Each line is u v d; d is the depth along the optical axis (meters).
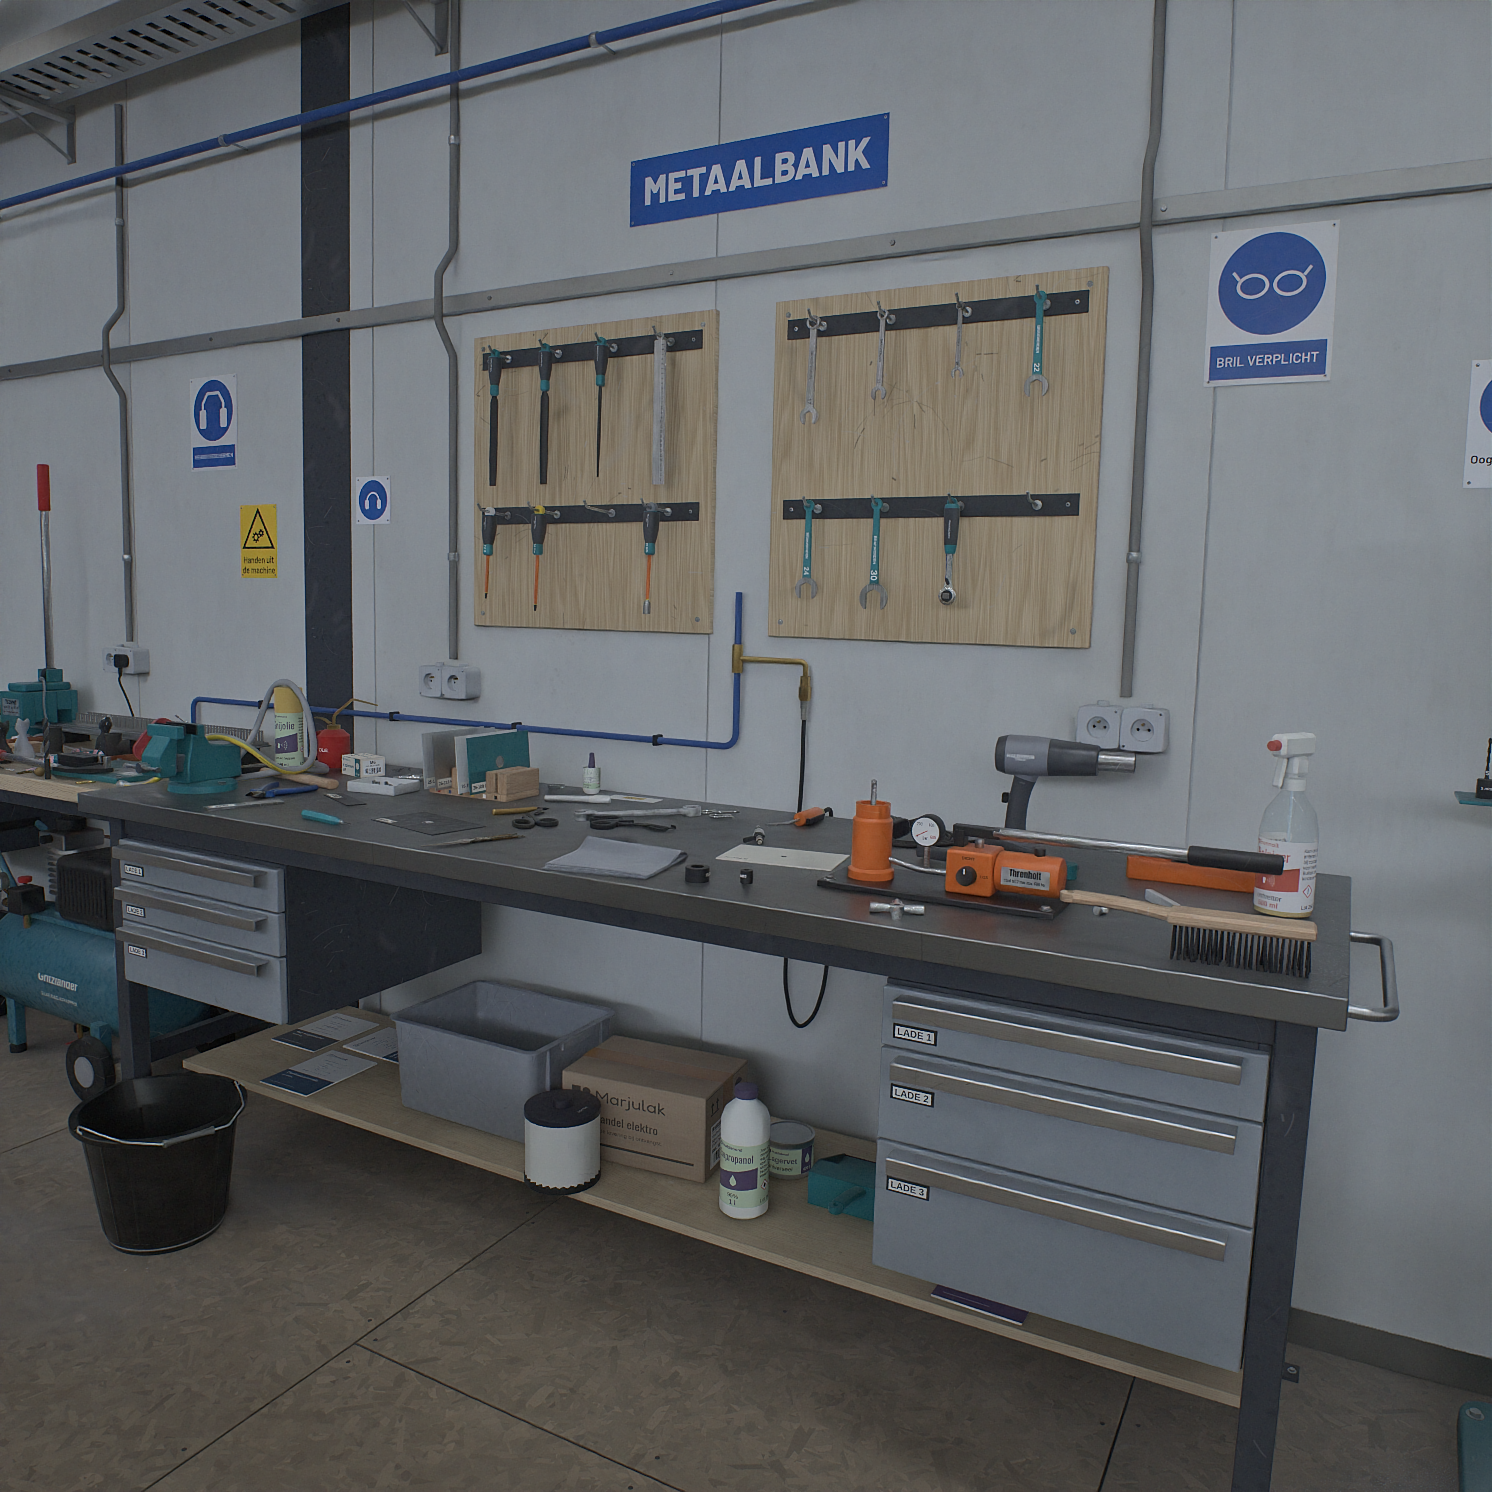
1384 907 1.906
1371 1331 1.967
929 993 1.562
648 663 2.562
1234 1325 1.401
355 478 2.940
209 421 3.185
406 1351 1.965
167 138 3.180
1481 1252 1.877
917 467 2.208
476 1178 2.575
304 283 2.963
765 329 2.355
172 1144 2.150
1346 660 1.902
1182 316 1.975
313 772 2.651
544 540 2.647
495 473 2.623
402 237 2.796
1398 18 1.778
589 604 2.603
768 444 2.375
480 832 2.088
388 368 2.854
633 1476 1.692
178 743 2.430
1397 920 1.898
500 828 2.129
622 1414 1.825
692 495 2.450
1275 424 1.921
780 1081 2.495
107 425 3.413
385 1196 2.484
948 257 2.161
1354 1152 1.959
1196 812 2.038
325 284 2.928
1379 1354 1.963
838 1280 1.847
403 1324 2.040
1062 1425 1.818
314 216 2.926
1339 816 1.927
